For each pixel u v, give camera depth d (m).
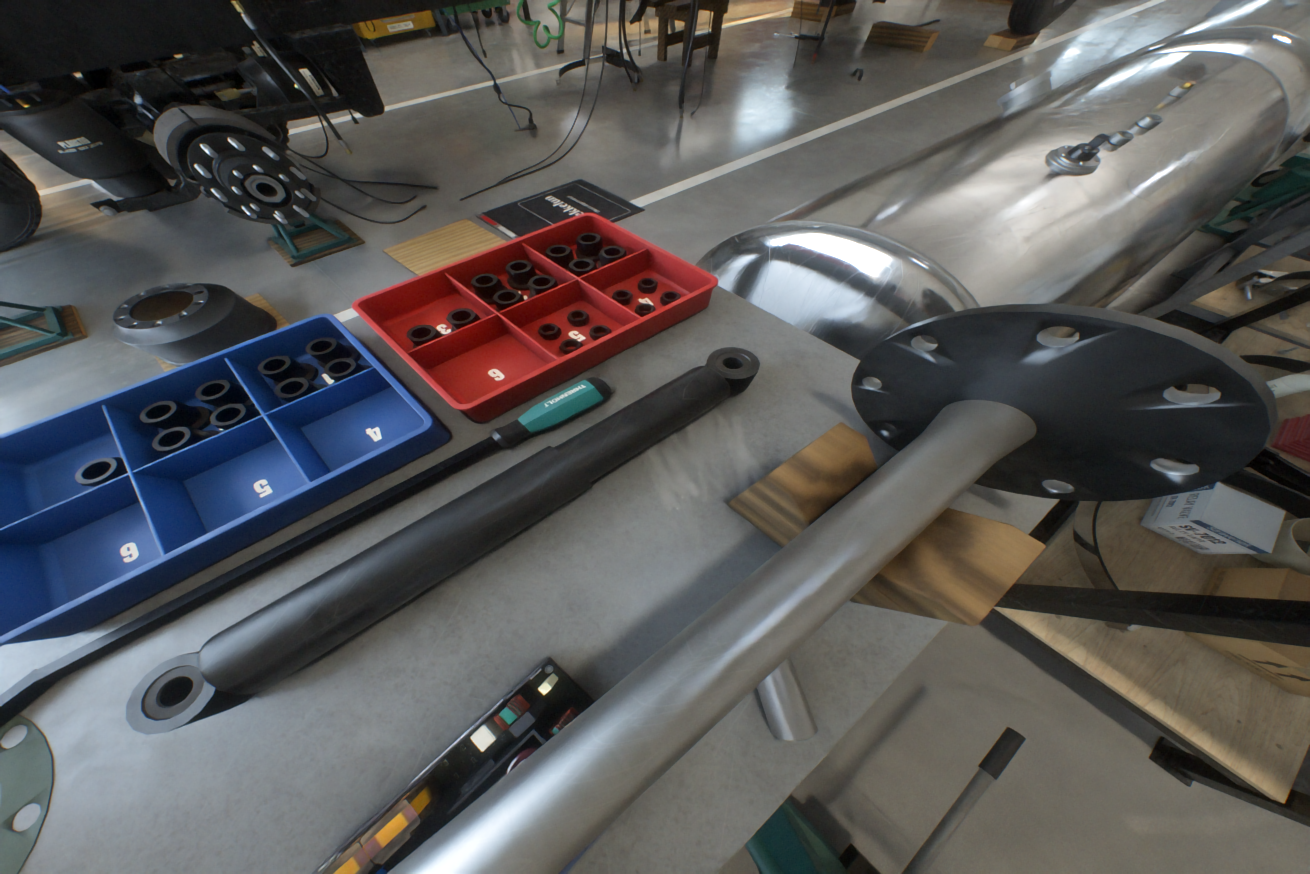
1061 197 0.556
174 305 1.633
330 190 2.344
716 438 0.390
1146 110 0.682
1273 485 0.973
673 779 0.253
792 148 2.547
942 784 0.880
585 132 2.722
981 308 0.240
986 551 0.213
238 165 1.288
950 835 0.640
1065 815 0.850
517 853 0.150
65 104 1.258
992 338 0.240
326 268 1.934
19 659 0.295
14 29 1.146
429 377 0.377
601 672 0.285
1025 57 3.396
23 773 0.259
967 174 0.573
